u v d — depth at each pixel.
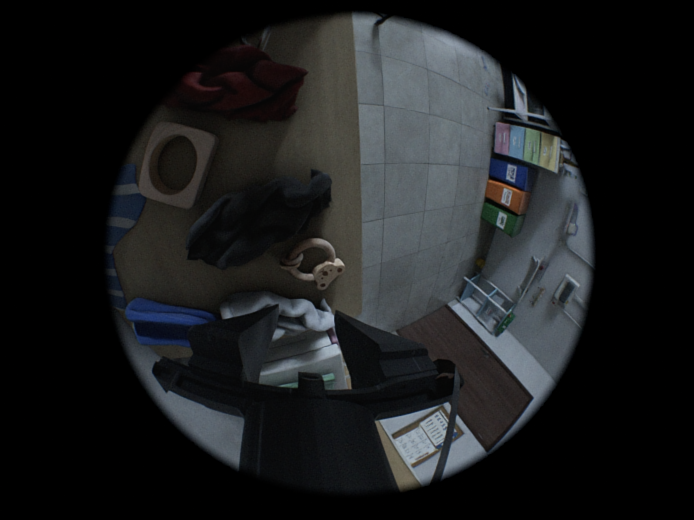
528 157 1.033
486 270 2.342
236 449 0.292
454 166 1.364
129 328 0.176
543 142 0.807
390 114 0.964
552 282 1.301
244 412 0.052
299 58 0.126
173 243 0.176
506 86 1.008
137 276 0.159
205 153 0.132
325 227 0.259
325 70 0.146
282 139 0.179
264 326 0.105
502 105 1.167
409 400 0.079
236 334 0.069
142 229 0.142
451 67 0.828
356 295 0.355
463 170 1.426
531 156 0.997
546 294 1.390
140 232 0.142
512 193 1.372
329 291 0.323
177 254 0.185
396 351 0.081
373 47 0.651
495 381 1.457
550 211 1.204
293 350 0.382
